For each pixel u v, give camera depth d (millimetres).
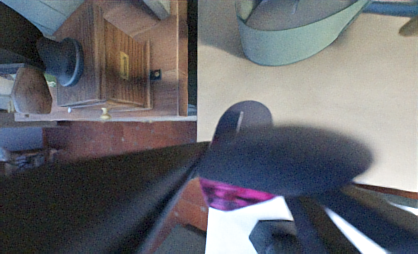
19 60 130
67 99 203
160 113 231
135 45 211
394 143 105
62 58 161
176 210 1403
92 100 167
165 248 1035
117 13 278
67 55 163
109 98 179
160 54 224
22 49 129
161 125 1448
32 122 2277
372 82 109
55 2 350
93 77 159
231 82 167
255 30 97
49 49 151
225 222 365
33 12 382
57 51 156
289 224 283
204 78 185
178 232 1188
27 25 133
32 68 117
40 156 2619
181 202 1362
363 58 111
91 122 2264
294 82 135
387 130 107
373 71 109
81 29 168
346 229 246
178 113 214
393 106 105
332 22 82
